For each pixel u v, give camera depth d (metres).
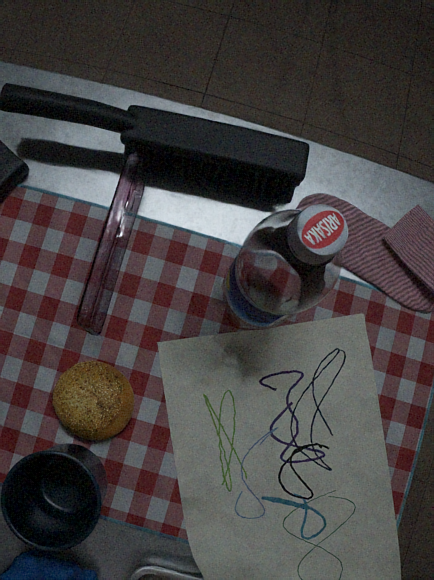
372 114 1.488
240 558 0.486
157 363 0.509
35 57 1.500
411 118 1.489
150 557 0.492
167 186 0.528
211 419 0.504
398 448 0.502
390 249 0.518
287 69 1.501
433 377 0.509
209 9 1.521
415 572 1.356
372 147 1.477
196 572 0.490
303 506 0.495
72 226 0.522
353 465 0.500
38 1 1.522
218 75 1.496
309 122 1.483
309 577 0.487
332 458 0.501
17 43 1.505
